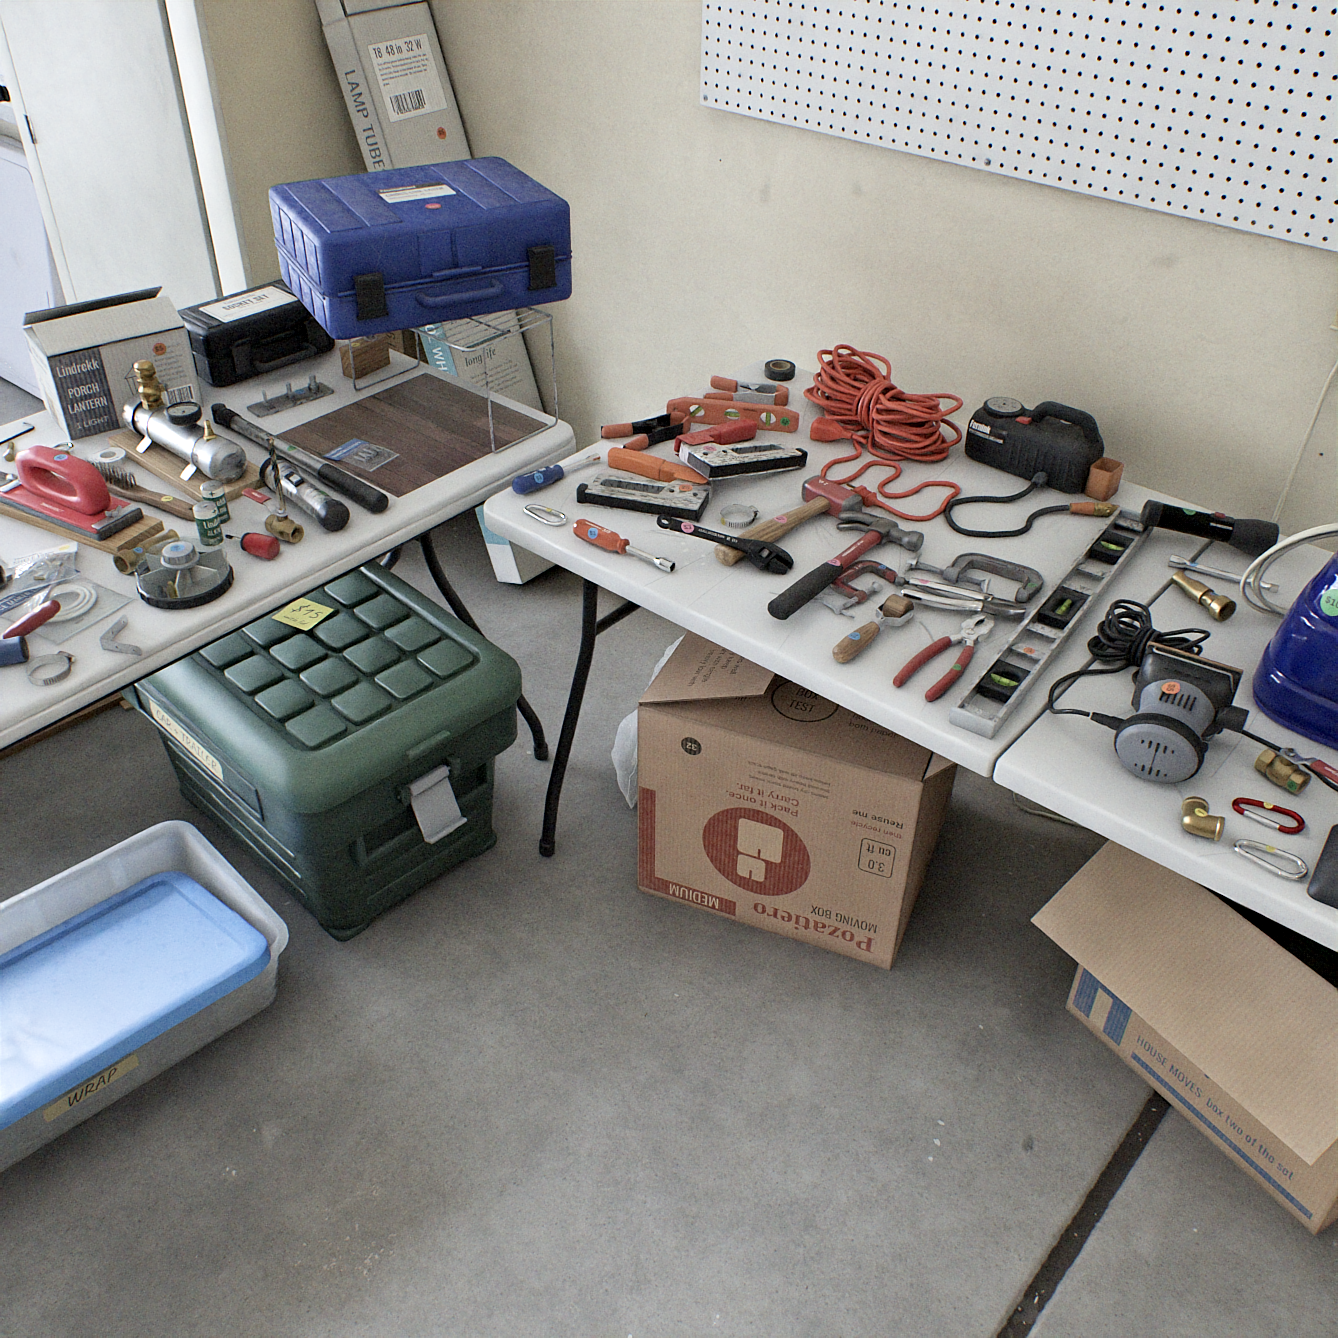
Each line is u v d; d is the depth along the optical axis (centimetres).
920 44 209.3
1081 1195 193.2
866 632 174.0
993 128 208.7
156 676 219.6
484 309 214.1
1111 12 188.5
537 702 283.9
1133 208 201.7
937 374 238.4
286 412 229.1
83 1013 198.8
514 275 213.4
